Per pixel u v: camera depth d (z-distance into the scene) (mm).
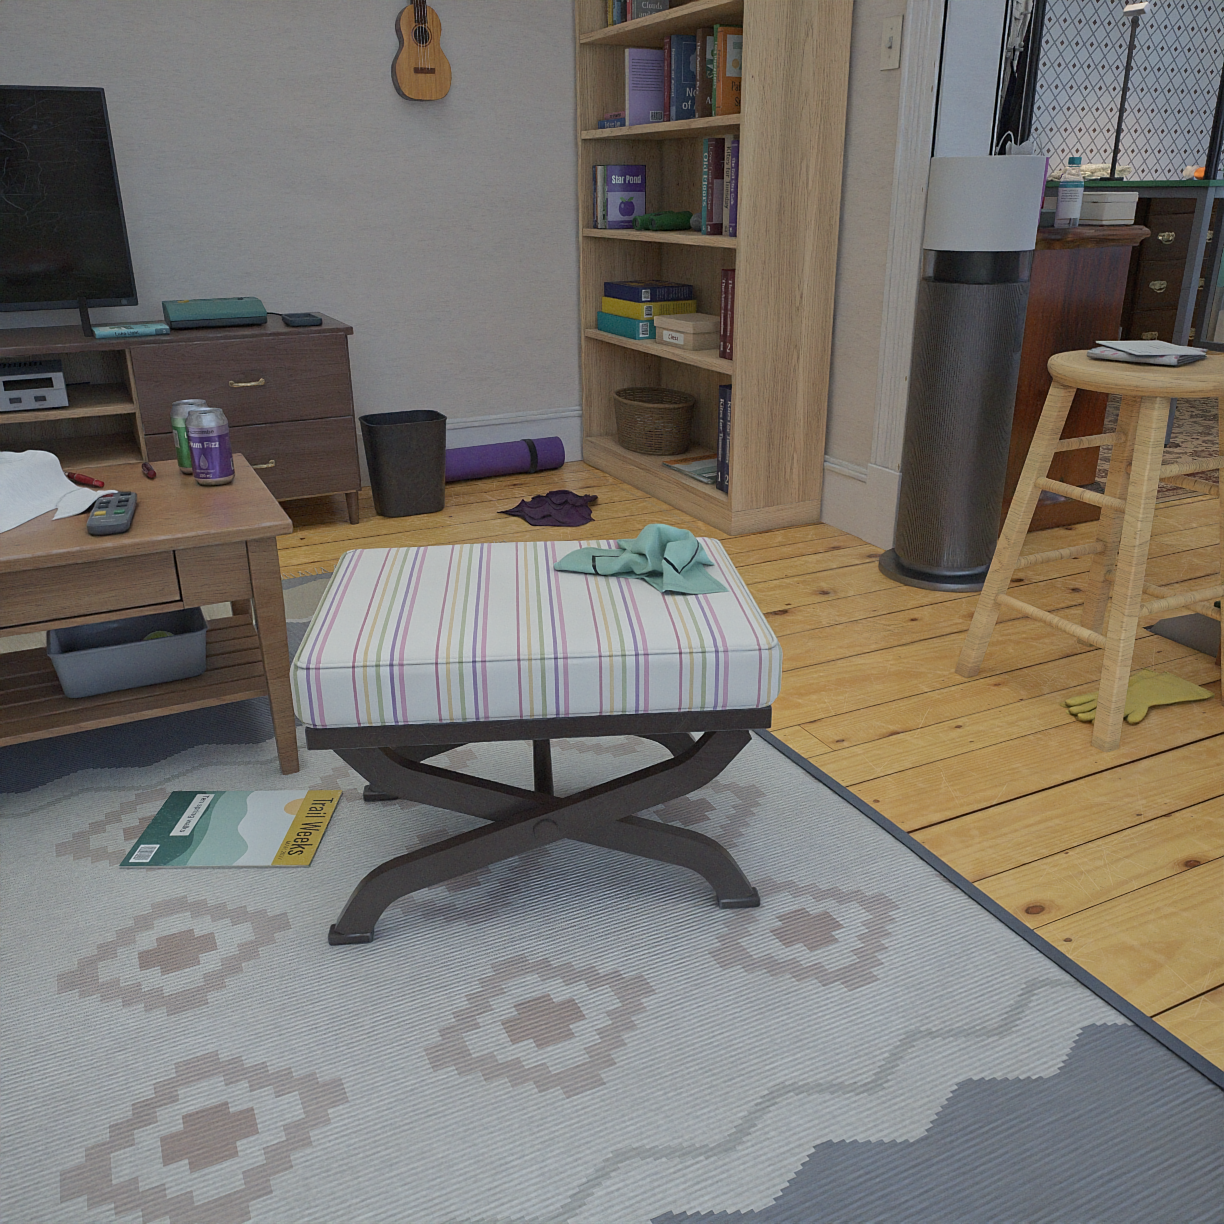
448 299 3480
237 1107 1144
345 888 1497
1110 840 1602
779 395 2921
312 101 3123
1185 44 4473
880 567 2717
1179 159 4660
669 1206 1027
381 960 1359
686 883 1502
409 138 3271
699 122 2808
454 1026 1250
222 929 1418
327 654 1248
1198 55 4519
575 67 3419
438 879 1365
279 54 3049
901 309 2682
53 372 2698
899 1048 1214
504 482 3573
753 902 1447
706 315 3284
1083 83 4329
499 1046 1222
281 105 3092
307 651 1264
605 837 1393
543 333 3657
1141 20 4344
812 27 2619
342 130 3183
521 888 1494
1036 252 2727
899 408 2749
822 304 2887
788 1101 1144
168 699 1731
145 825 1652
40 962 1360
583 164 3463
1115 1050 1208
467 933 1406
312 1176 1062
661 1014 1266
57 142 2684
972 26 2444
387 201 3302
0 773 1803
